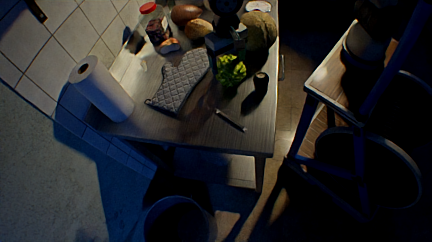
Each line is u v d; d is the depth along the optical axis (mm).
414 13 252
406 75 686
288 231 1127
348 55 653
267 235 1141
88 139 677
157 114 678
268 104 617
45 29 456
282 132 1470
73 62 581
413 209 960
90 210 682
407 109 711
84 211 652
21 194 412
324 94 625
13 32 360
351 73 643
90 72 508
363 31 573
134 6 841
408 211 967
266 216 1203
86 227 652
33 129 463
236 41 457
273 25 627
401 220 955
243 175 1173
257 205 1250
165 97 672
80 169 645
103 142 755
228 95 661
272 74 671
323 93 627
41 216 469
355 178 776
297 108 1543
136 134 654
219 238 1186
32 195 448
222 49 533
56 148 546
